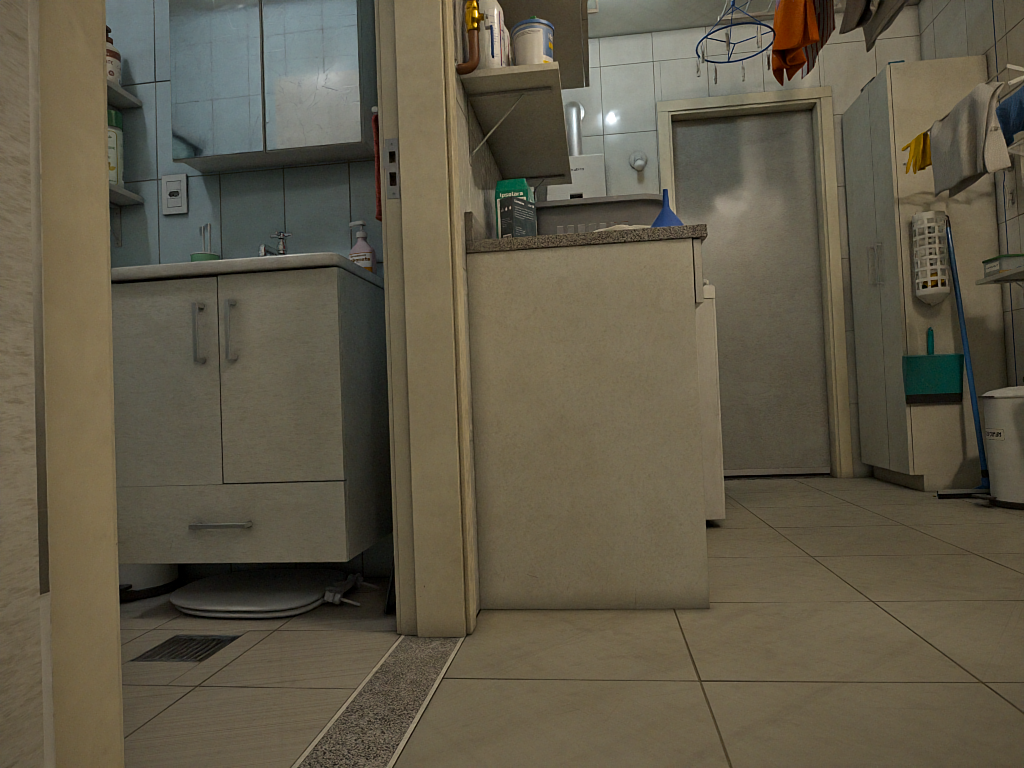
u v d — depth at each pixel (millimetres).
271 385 1579
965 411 3089
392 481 1466
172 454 1607
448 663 1282
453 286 1459
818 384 3853
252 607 1599
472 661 1287
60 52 373
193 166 1994
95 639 380
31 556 319
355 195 1987
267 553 1572
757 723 999
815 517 2600
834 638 1326
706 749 932
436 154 1452
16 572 310
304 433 1566
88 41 395
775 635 1357
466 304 1609
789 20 2782
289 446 1570
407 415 1460
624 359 1581
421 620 1434
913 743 922
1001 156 2280
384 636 1450
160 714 1109
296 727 1046
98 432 390
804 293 3873
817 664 1204
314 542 1558
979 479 3076
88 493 380
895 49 3739
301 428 1568
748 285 3914
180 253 2054
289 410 1572
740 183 3932
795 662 1217
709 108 3861
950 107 3125
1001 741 916
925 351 3117
